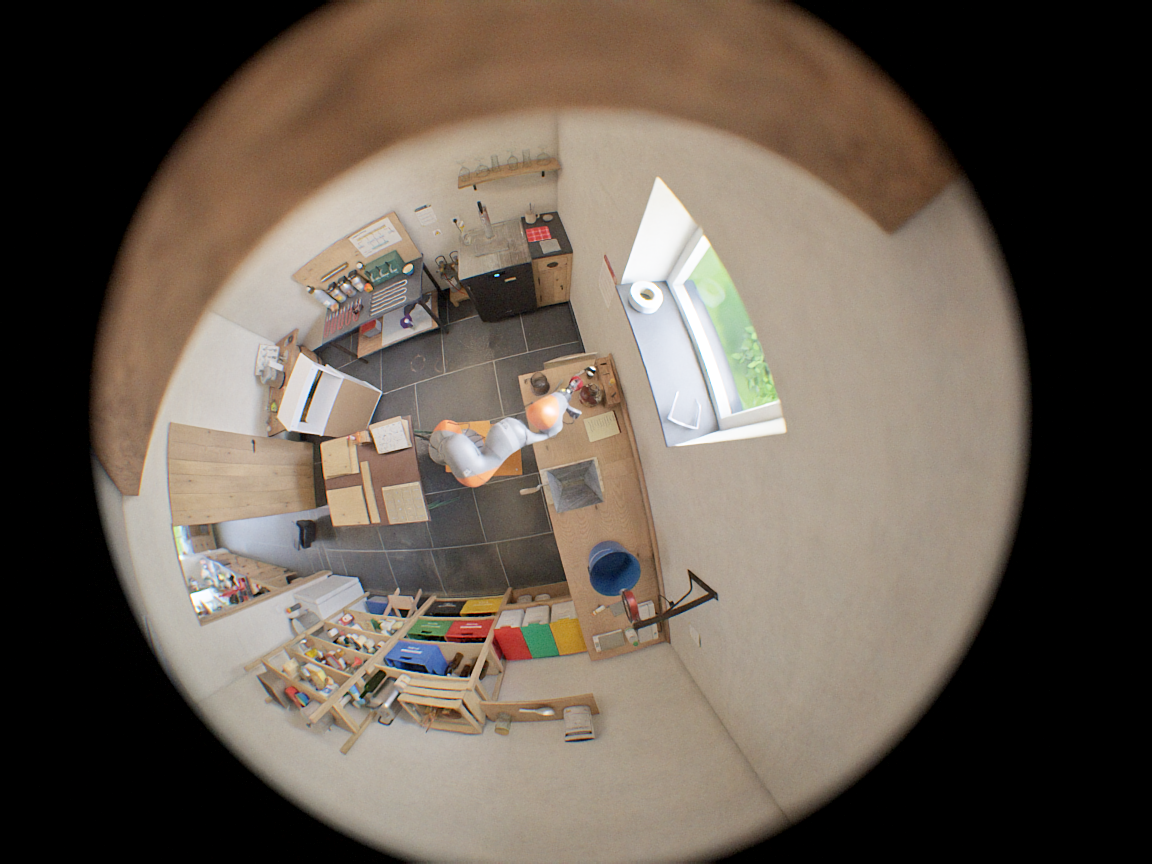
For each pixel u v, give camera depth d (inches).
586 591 57.84
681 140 14.18
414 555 90.07
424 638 63.73
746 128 2.13
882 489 6.74
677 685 35.15
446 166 46.62
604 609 56.85
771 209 10.49
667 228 30.95
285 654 30.10
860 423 8.72
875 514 7.04
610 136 24.71
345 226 49.65
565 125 36.90
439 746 20.16
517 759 19.57
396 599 77.01
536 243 73.67
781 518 17.16
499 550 91.61
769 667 13.80
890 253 3.64
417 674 36.61
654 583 58.02
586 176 40.64
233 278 2.05
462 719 30.08
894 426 6.01
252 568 62.72
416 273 75.98
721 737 15.07
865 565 6.91
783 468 16.96
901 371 5.16
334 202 39.13
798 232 9.36
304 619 45.12
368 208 48.41
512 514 94.05
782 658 12.38
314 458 95.48
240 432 52.17
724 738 14.49
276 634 33.19
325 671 26.94
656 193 23.97
